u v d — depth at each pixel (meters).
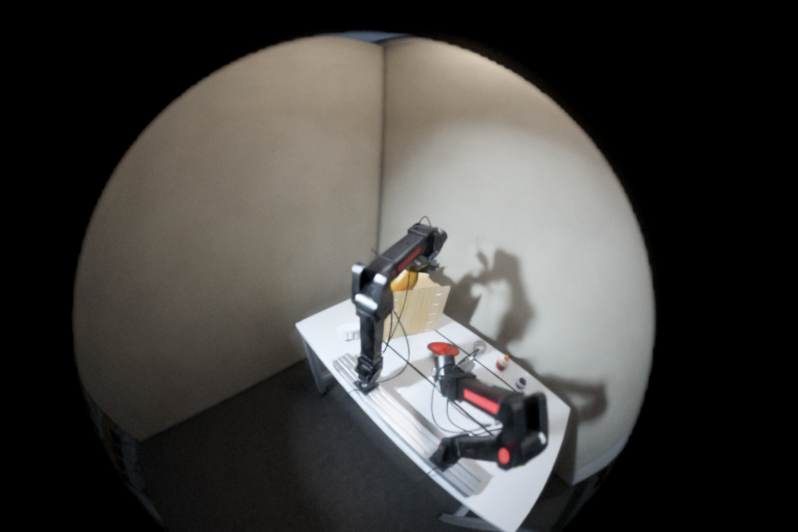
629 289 0.248
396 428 0.575
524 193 0.574
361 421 1.336
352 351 0.873
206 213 0.677
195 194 0.580
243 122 0.488
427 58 0.299
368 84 0.620
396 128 0.862
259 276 1.078
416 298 0.797
